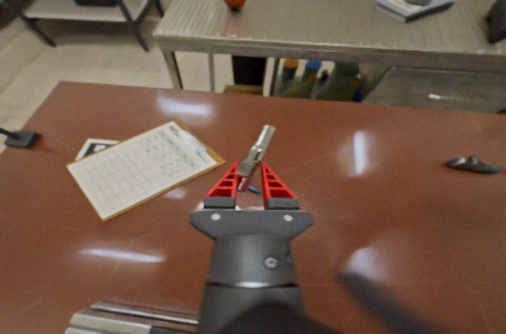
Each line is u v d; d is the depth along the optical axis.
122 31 1.664
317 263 0.258
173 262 0.262
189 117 0.362
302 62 1.467
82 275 0.258
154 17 1.729
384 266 0.255
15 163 0.329
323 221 0.280
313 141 0.336
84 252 0.269
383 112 0.359
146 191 0.299
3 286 0.254
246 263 0.065
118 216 0.289
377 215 0.283
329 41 0.338
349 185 0.302
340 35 0.348
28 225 0.286
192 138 0.335
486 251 0.261
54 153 0.335
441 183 0.301
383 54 0.346
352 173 0.310
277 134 0.343
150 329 0.195
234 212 0.100
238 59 0.800
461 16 0.365
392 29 0.352
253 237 0.073
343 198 0.294
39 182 0.314
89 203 0.298
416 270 0.253
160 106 0.374
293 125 0.350
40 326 0.236
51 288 0.252
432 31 0.349
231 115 0.362
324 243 0.268
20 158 0.332
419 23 0.359
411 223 0.277
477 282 0.246
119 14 1.351
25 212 0.294
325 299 0.242
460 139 0.332
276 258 0.068
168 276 0.255
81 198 0.301
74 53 1.557
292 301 0.058
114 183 0.306
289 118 0.357
